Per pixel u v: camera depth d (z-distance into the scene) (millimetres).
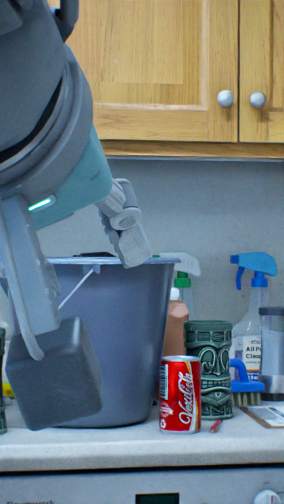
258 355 2306
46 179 360
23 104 332
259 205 2439
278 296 2449
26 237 353
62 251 2363
